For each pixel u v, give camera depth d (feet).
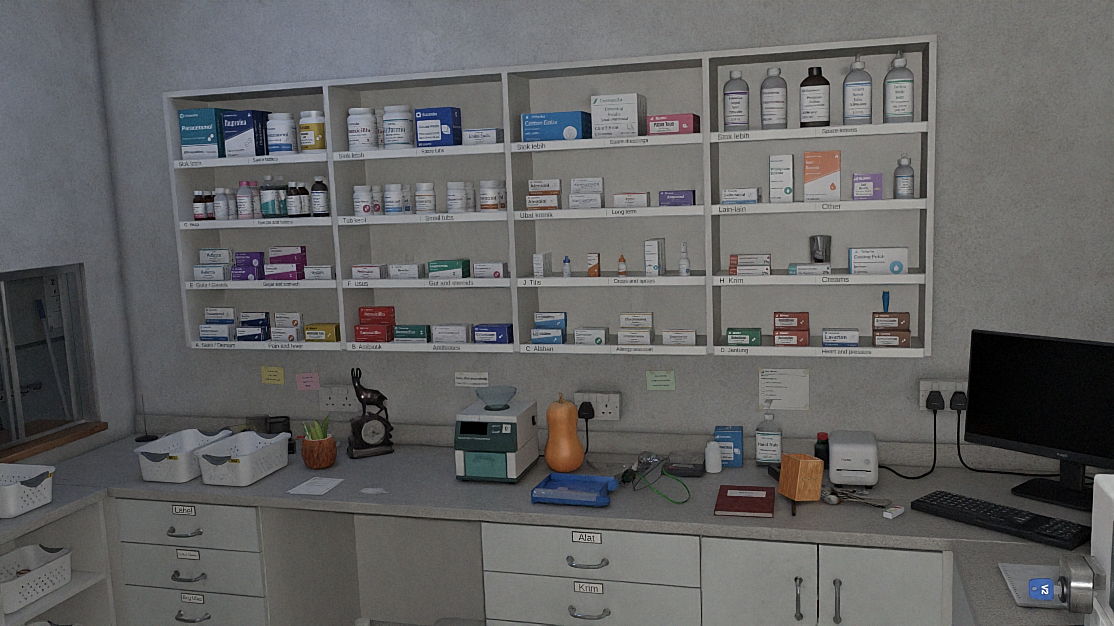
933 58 8.116
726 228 9.497
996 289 8.924
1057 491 8.315
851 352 8.660
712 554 8.012
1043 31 8.502
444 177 10.236
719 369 9.754
